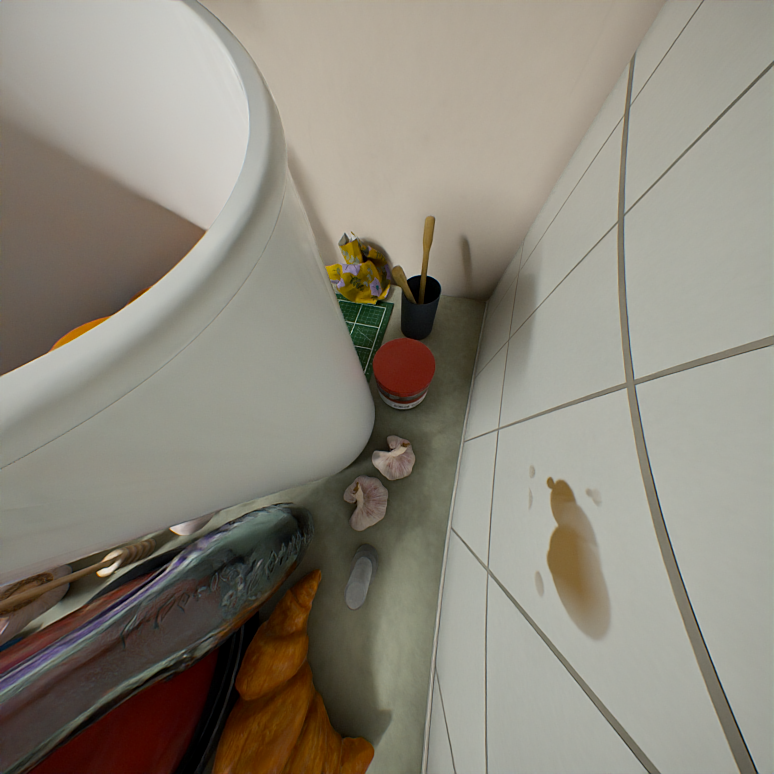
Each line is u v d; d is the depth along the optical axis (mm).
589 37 193
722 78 106
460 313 379
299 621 205
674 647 64
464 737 146
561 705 89
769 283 66
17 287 133
